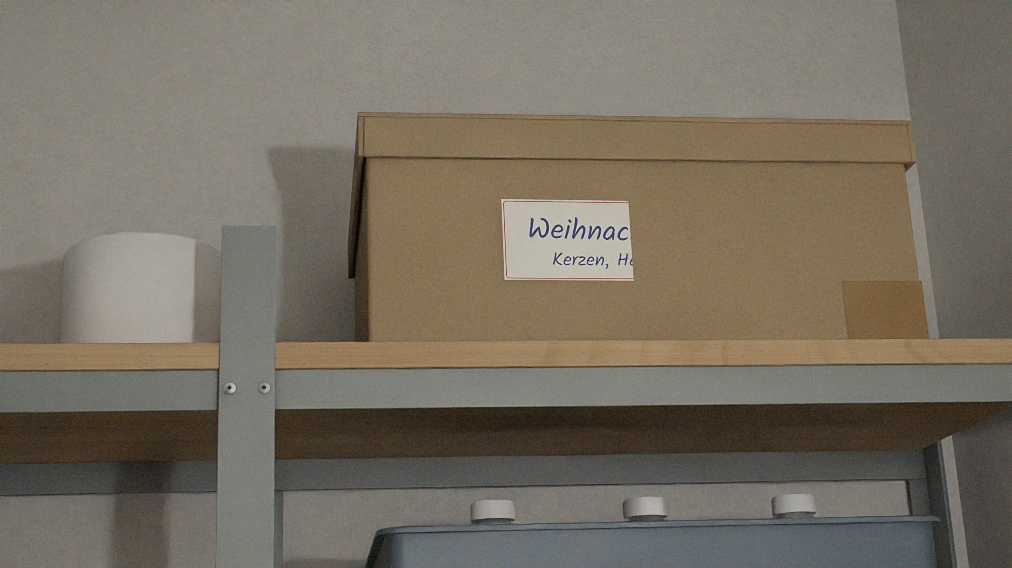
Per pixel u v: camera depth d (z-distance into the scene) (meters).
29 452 1.205
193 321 1.043
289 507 1.283
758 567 0.995
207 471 1.264
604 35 1.459
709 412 1.157
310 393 0.967
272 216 1.360
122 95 1.376
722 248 1.060
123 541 1.256
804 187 1.082
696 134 1.077
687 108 1.446
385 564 0.988
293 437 1.188
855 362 1.020
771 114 1.456
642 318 1.036
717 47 1.471
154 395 0.954
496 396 0.982
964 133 1.353
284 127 1.387
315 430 1.165
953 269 1.376
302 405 0.964
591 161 1.067
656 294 1.043
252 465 0.943
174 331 1.031
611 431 1.215
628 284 1.042
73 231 1.332
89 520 1.258
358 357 0.976
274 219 1.359
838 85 1.475
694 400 0.999
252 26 1.414
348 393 0.970
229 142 1.376
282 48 1.411
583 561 0.981
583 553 0.982
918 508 1.340
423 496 1.300
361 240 1.142
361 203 1.142
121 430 1.136
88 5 1.399
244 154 1.374
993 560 1.295
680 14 1.477
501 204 1.048
